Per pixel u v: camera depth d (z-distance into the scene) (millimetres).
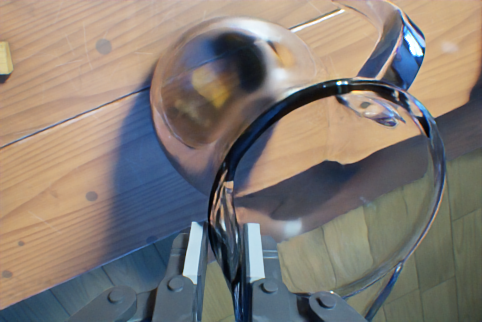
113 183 397
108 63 353
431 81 442
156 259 1334
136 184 404
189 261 147
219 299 1468
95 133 374
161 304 126
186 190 420
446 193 1541
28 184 377
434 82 443
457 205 1582
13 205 381
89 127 370
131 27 346
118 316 121
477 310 1894
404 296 1716
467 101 465
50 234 402
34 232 397
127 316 125
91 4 332
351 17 391
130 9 341
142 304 133
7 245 395
